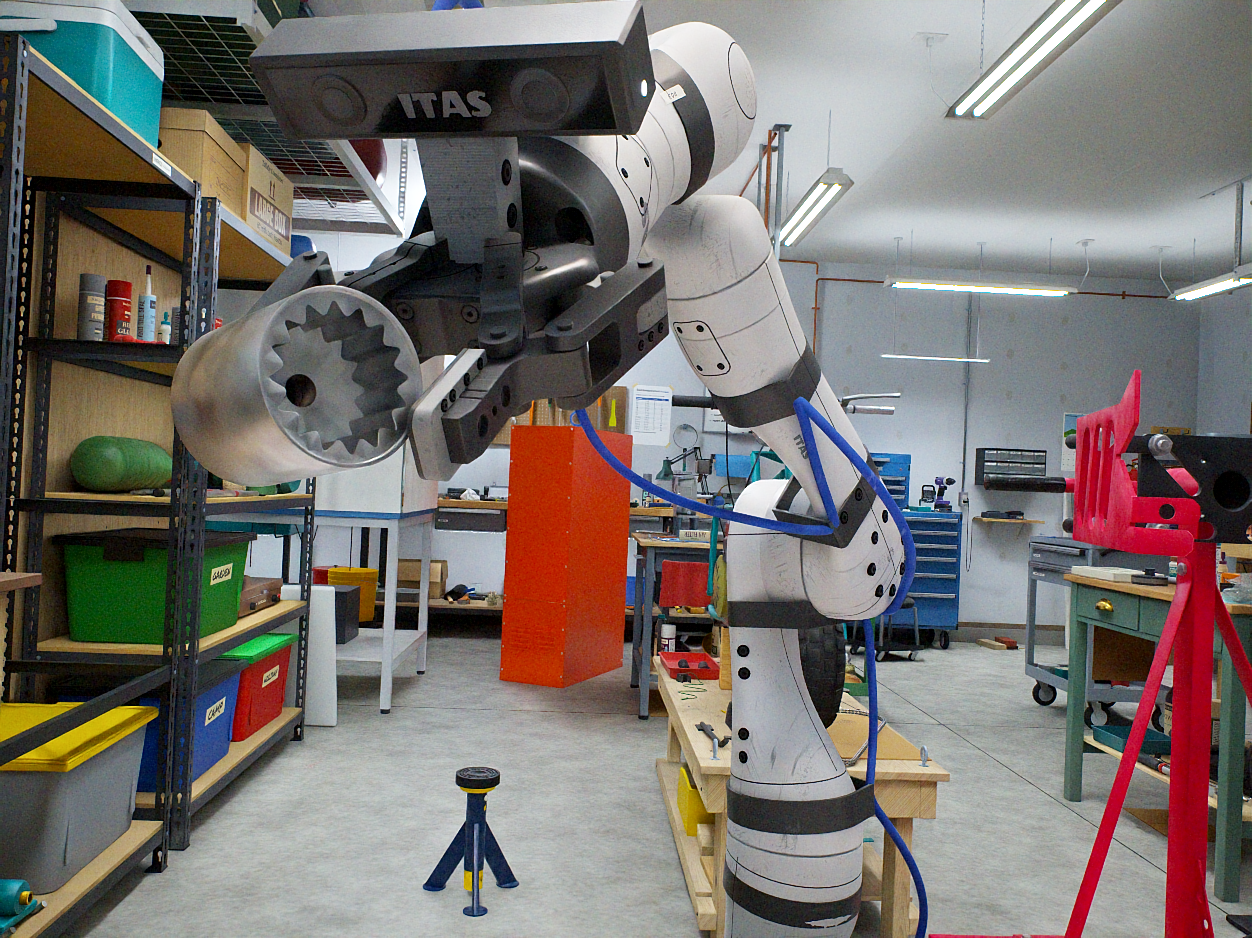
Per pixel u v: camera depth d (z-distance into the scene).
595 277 0.338
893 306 7.532
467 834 2.570
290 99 0.327
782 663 0.701
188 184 2.617
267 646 3.619
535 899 2.568
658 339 0.330
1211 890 2.829
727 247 0.540
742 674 0.687
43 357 2.815
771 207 6.136
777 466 7.474
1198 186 5.380
